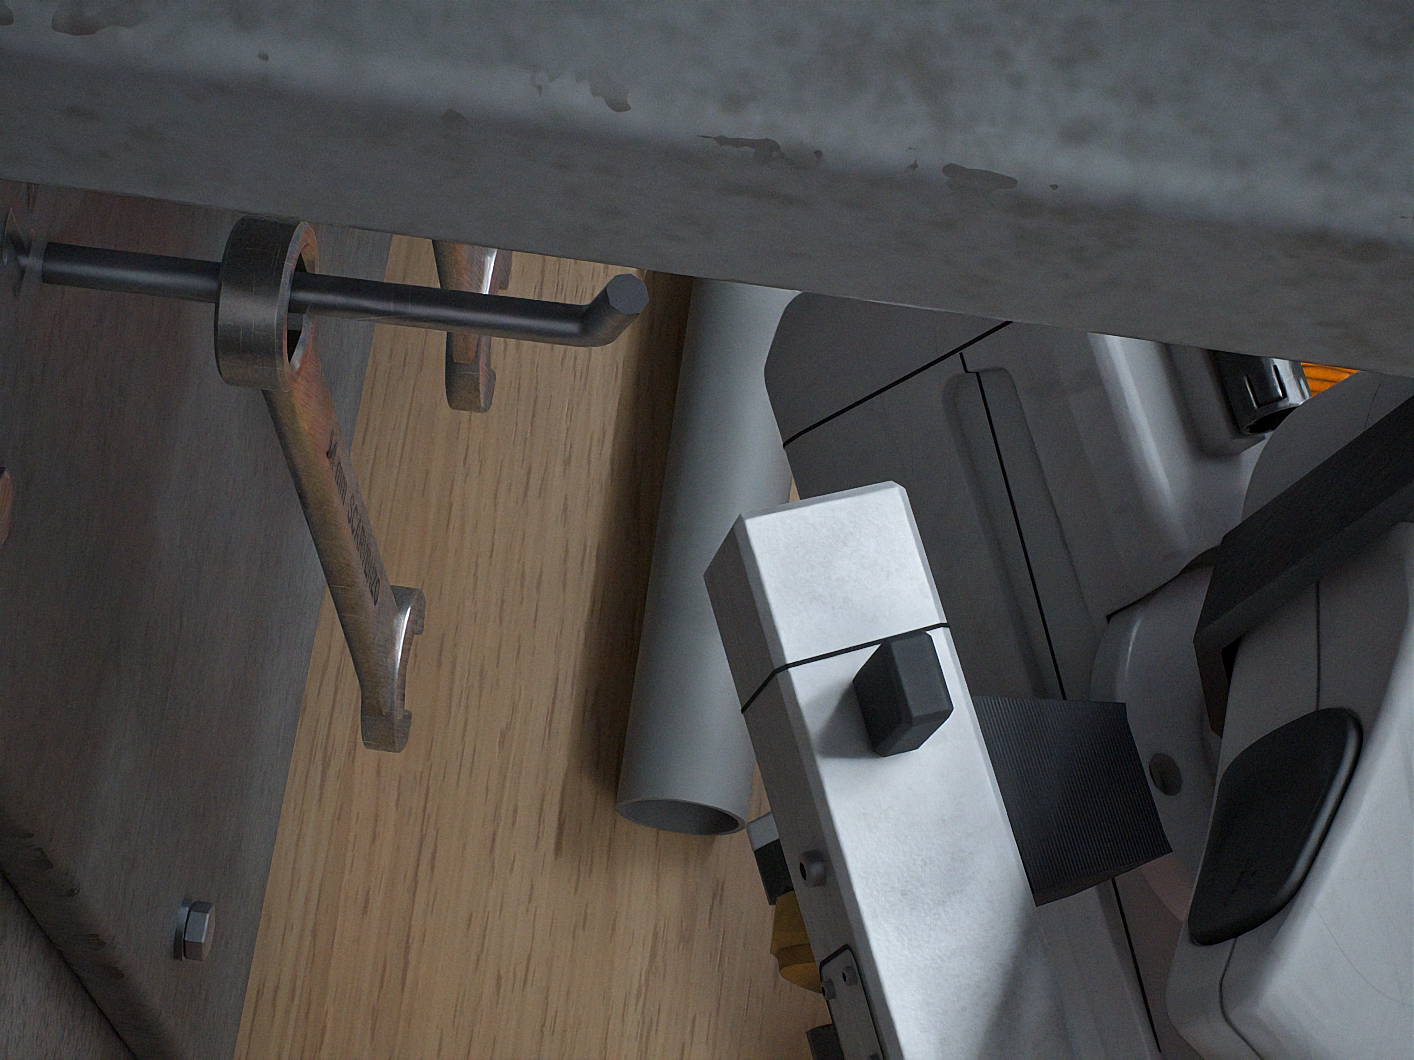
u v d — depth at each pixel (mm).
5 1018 500
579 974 728
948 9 201
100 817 495
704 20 200
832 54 199
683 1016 725
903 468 474
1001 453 461
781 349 495
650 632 734
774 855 516
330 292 400
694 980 728
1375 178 198
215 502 562
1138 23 201
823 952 404
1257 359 436
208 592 568
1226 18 202
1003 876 393
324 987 724
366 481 771
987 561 461
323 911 731
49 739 448
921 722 379
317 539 471
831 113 198
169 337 496
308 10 199
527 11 200
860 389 481
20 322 395
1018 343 454
